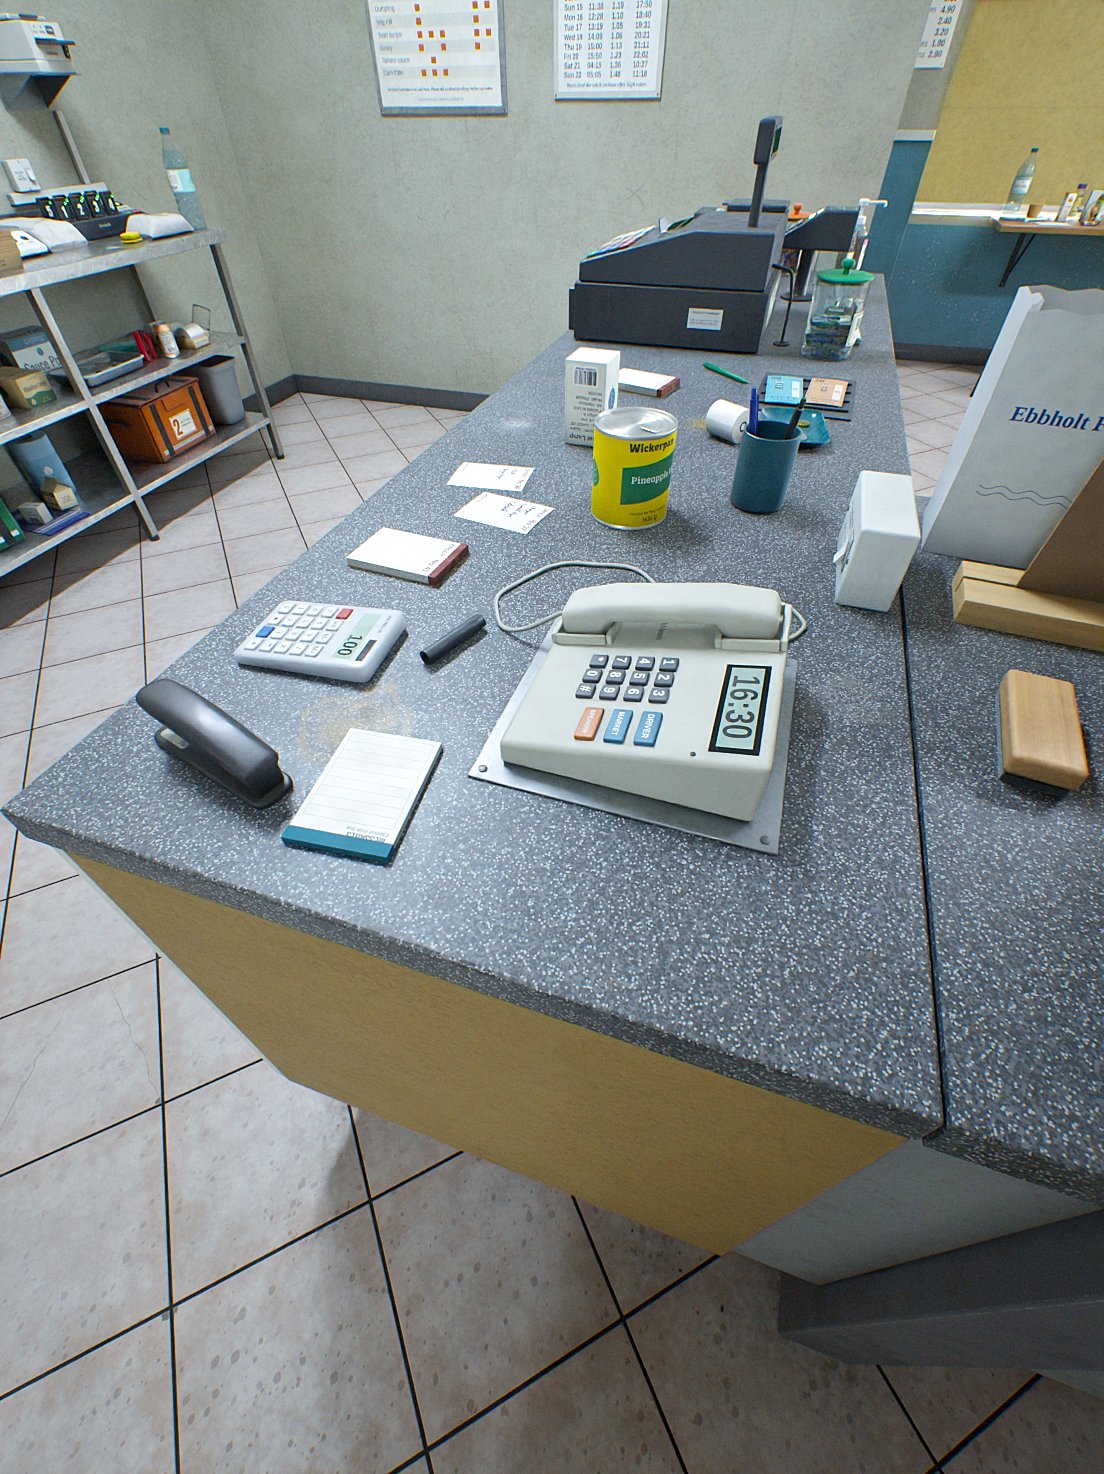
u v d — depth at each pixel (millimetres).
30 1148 1098
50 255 2135
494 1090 614
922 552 773
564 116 2623
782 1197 549
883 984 401
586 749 490
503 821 494
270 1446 854
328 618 659
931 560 759
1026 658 628
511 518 841
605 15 2381
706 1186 605
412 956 431
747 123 2466
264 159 3078
